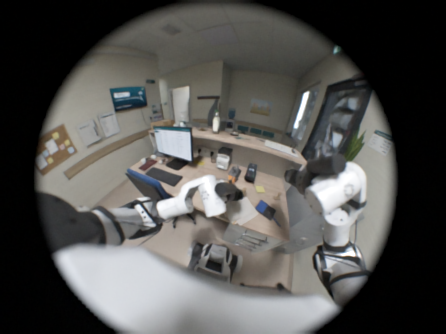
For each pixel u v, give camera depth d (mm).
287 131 2475
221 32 592
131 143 1575
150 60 980
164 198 613
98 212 109
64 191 529
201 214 1352
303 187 191
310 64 725
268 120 2694
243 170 984
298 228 535
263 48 827
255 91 2277
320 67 570
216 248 520
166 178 799
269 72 1722
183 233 1114
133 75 930
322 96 745
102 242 87
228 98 2745
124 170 1601
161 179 788
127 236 163
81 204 822
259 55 1081
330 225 122
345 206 110
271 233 491
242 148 912
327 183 109
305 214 463
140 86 1176
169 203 271
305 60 696
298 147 1566
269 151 634
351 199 92
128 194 1490
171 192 708
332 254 122
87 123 650
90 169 932
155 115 1831
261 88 2143
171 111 3133
